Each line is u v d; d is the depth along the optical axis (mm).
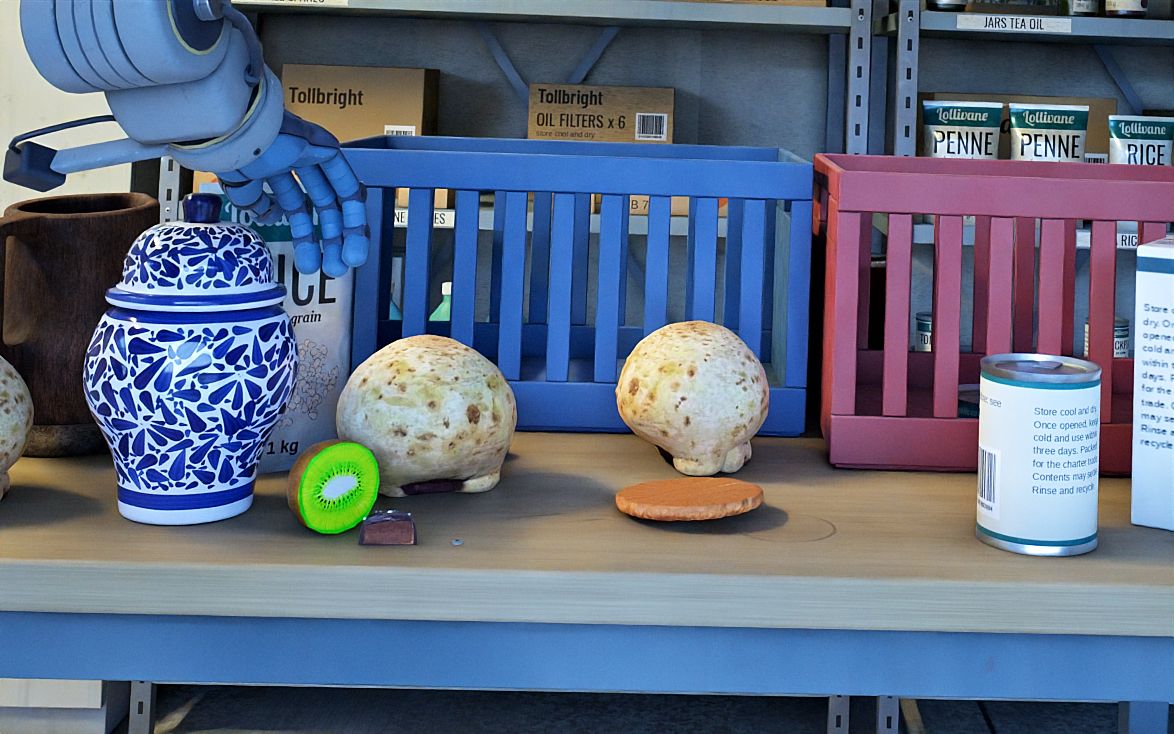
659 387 1121
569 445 1205
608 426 1247
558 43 3152
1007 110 2882
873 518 1031
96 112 2671
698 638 932
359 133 2880
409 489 1039
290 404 1098
